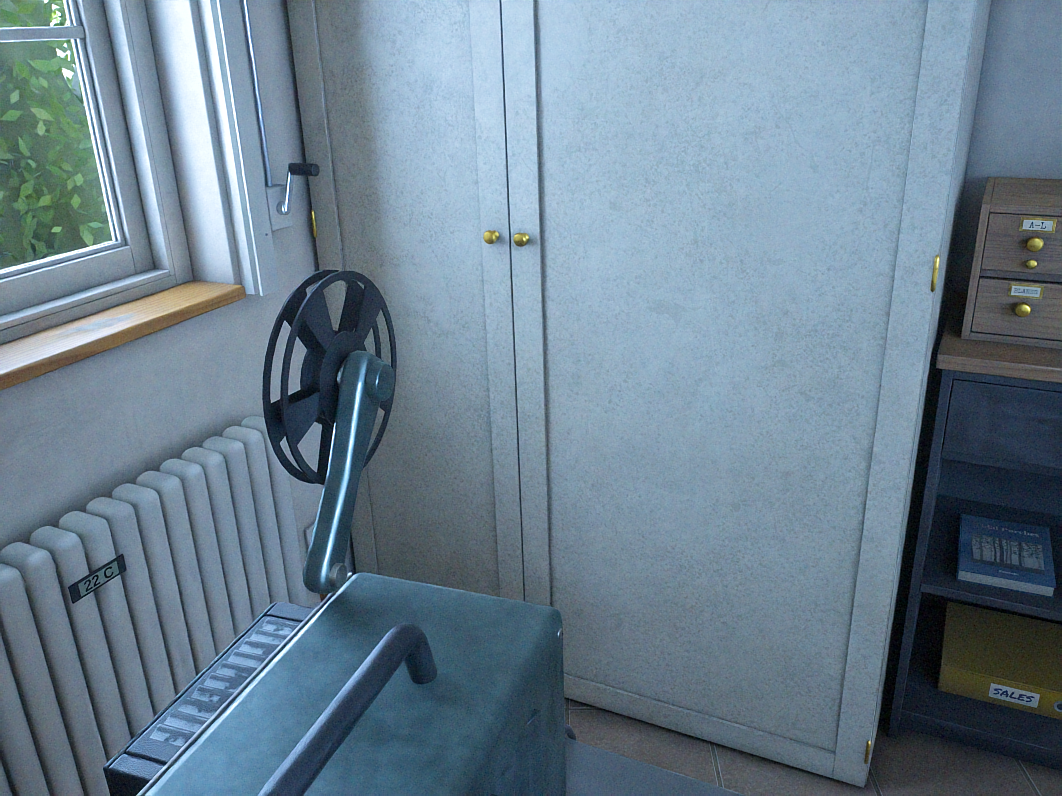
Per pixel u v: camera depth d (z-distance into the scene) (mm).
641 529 1834
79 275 1611
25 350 1418
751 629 1805
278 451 519
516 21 1564
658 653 1928
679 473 1750
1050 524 2001
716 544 1771
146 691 1537
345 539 537
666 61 1486
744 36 1421
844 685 1749
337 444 536
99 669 1441
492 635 495
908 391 1498
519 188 1674
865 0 1332
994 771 1859
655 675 1953
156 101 1652
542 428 1842
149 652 1533
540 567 1974
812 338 1544
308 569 523
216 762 416
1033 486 2039
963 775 1852
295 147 1848
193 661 1634
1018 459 1634
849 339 1518
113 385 1537
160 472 1553
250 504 1697
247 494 1686
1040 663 1940
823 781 1848
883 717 2010
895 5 1318
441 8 1623
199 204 1718
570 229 1667
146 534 1496
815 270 1502
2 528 1394
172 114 1668
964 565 1819
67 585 1374
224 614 1677
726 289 1579
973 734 1866
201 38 1597
